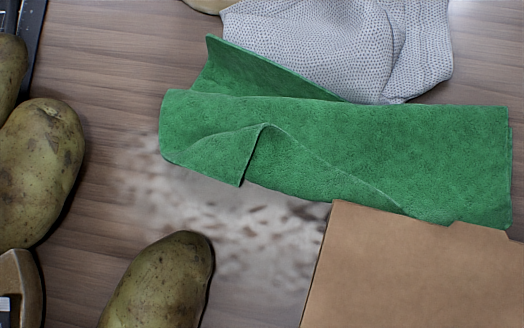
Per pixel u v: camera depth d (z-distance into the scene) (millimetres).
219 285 412
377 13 402
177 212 427
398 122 399
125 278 369
